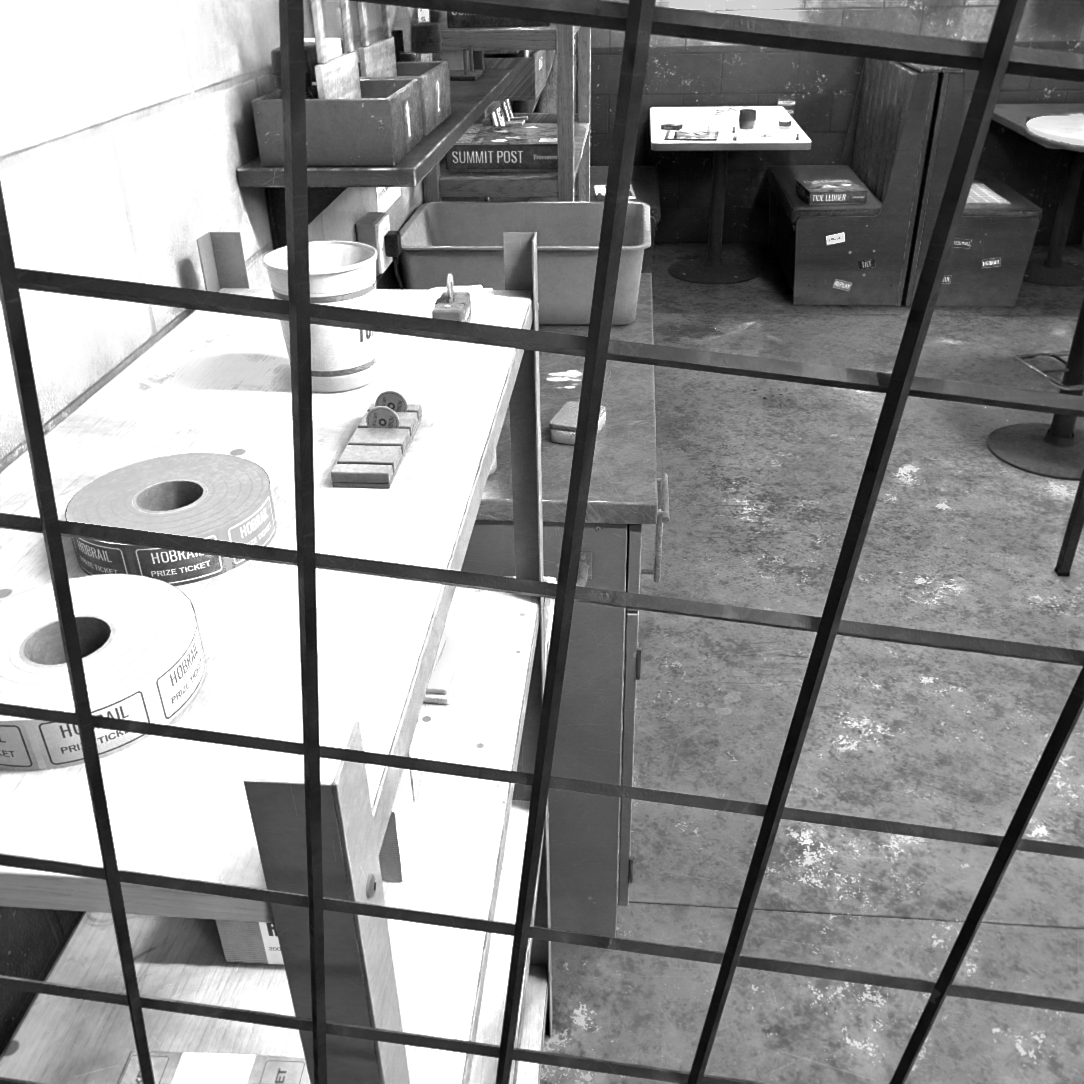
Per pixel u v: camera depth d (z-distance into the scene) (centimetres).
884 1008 171.3
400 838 86.1
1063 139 288.8
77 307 88.8
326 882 39.3
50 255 84.4
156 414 81.3
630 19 14.3
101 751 46.7
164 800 44.4
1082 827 204.9
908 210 470.3
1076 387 323.1
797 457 352.3
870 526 310.4
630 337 195.3
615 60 555.3
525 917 23.9
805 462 348.9
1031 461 342.5
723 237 597.7
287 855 38.8
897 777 218.1
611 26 14.7
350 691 50.7
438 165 229.4
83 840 42.5
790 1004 172.3
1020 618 267.5
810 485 334.2
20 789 45.2
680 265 554.8
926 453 353.0
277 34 135.8
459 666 112.5
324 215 158.5
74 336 88.4
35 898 41.8
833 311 487.5
